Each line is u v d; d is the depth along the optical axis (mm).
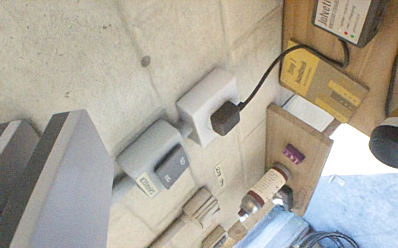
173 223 653
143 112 378
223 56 413
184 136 432
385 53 359
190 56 369
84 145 62
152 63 335
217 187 704
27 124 67
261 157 782
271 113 613
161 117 408
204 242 881
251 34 422
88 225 61
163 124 397
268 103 608
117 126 363
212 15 347
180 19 319
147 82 349
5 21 205
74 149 58
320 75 475
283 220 3639
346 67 428
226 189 752
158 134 393
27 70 243
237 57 436
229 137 585
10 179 60
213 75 410
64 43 250
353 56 403
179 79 383
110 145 375
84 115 63
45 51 243
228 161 653
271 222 3834
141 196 502
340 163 2143
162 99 386
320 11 336
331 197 2622
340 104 490
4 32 210
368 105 451
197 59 381
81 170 60
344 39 343
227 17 366
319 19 347
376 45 360
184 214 649
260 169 838
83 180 61
